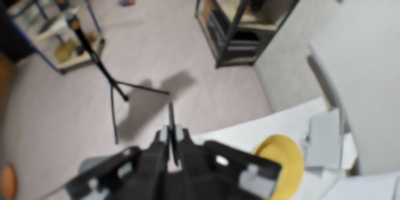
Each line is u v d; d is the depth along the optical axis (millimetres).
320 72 668
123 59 1167
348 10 311
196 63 1282
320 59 561
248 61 1293
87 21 1325
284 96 1038
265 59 1181
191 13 1629
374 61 266
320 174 287
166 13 1555
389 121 215
